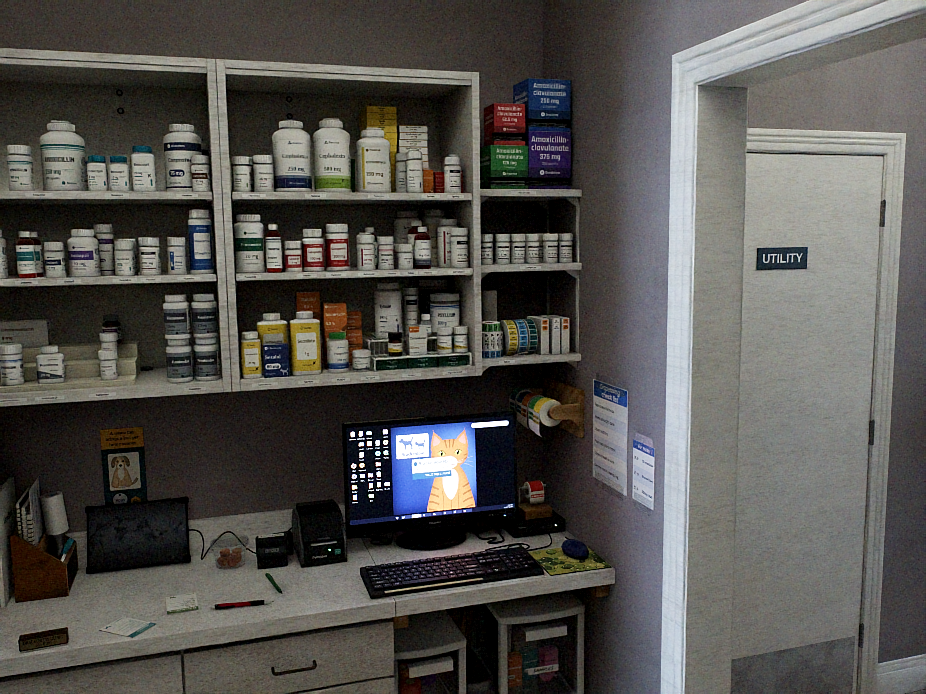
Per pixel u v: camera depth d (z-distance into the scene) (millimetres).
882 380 2972
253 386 1993
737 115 1726
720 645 1872
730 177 1738
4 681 1741
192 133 1948
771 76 1607
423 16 2312
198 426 2255
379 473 2249
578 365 2298
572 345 2333
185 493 2266
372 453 2240
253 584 2073
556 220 2395
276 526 2333
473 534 2407
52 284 1839
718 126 1715
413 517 2284
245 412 2289
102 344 1980
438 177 2141
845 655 3084
